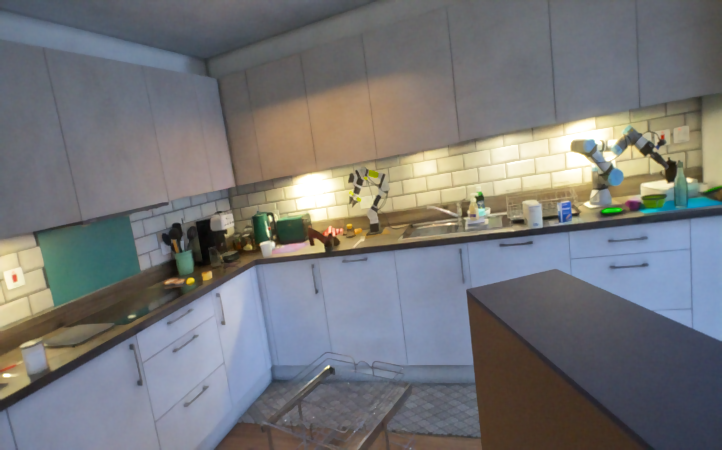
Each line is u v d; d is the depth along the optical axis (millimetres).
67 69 2066
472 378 2767
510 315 1250
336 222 3481
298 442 2542
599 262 2324
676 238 2179
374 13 3095
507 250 2484
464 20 2539
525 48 2452
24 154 1845
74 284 2380
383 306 2829
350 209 3428
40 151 1911
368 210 3101
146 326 2122
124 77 2387
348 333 2960
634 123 2652
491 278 2545
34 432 1610
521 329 1152
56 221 1954
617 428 762
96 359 1875
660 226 2194
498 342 1287
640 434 709
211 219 3133
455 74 2610
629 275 2284
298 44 3342
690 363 867
